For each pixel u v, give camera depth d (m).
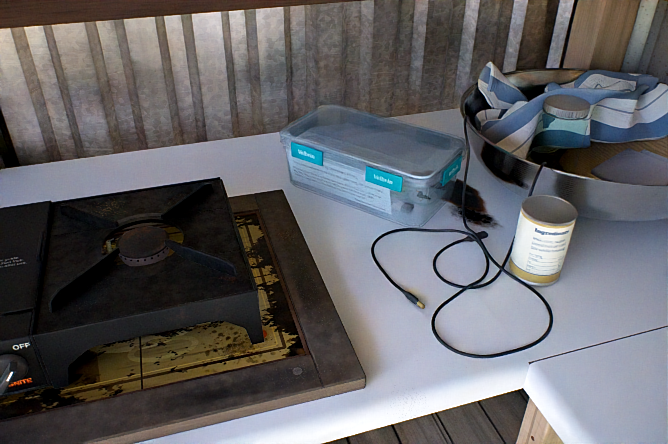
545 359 0.728
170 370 0.690
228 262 0.699
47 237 0.769
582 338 0.758
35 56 1.106
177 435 0.636
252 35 1.195
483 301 0.816
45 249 0.746
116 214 0.817
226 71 1.207
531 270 0.834
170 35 1.159
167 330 0.671
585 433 0.641
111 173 1.114
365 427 0.671
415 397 0.683
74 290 0.672
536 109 1.054
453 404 0.700
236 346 0.722
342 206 1.019
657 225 0.973
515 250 0.847
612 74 1.176
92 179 1.095
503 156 0.924
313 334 0.732
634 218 0.887
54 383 0.662
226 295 0.673
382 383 0.696
